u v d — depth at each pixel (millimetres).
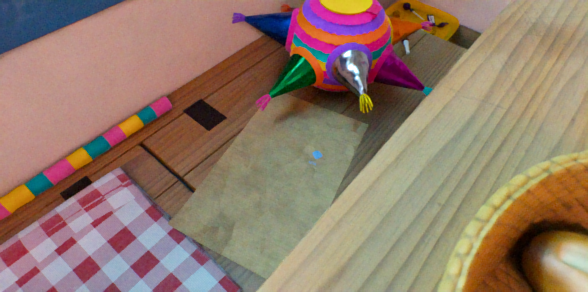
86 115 639
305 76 681
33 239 517
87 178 624
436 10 1330
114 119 693
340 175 645
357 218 276
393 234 269
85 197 567
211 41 786
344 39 643
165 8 648
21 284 492
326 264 253
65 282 504
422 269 252
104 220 555
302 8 692
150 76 705
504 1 1187
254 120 724
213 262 526
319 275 247
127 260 528
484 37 438
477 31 1268
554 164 221
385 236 267
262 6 858
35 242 515
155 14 638
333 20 642
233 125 716
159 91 745
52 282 501
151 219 572
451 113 353
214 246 552
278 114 737
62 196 600
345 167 656
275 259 543
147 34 648
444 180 301
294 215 591
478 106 360
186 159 659
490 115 353
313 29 658
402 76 696
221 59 845
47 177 593
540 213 241
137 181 625
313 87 795
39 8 469
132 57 649
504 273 246
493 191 296
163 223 570
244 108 747
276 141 691
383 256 258
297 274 247
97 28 569
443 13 1318
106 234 547
